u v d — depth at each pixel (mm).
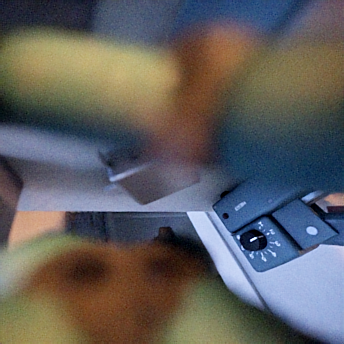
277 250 166
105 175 132
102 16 66
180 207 223
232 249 471
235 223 203
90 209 160
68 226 1035
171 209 218
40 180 115
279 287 376
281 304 368
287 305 360
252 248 168
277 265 167
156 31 75
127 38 73
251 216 191
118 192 128
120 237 1367
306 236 164
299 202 174
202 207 248
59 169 114
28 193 120
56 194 130
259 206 186
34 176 111
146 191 117
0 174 88
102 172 129
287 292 364
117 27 69
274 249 168
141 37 74
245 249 173
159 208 205
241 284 419
